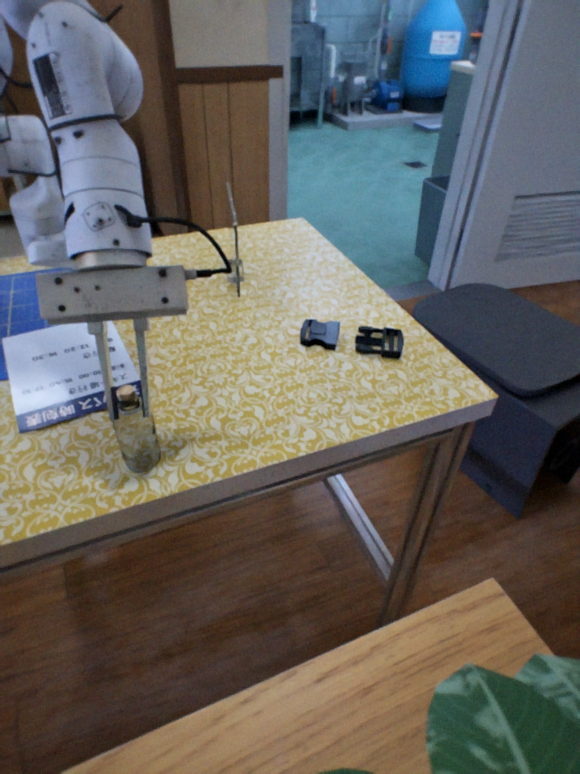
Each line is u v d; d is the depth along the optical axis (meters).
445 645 0.361
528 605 1.180
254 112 1.519
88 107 0.418
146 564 1.237
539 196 2.090
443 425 0.628
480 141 1.908
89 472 0.527
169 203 2.225
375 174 3.612
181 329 0.736
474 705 0.168
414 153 4.046
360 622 1.141
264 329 0.741
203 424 0.586
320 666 0.348
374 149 4.107
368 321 0.764
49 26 0.401
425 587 1.209
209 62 1.392
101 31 0.417
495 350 1.244
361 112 4.670
